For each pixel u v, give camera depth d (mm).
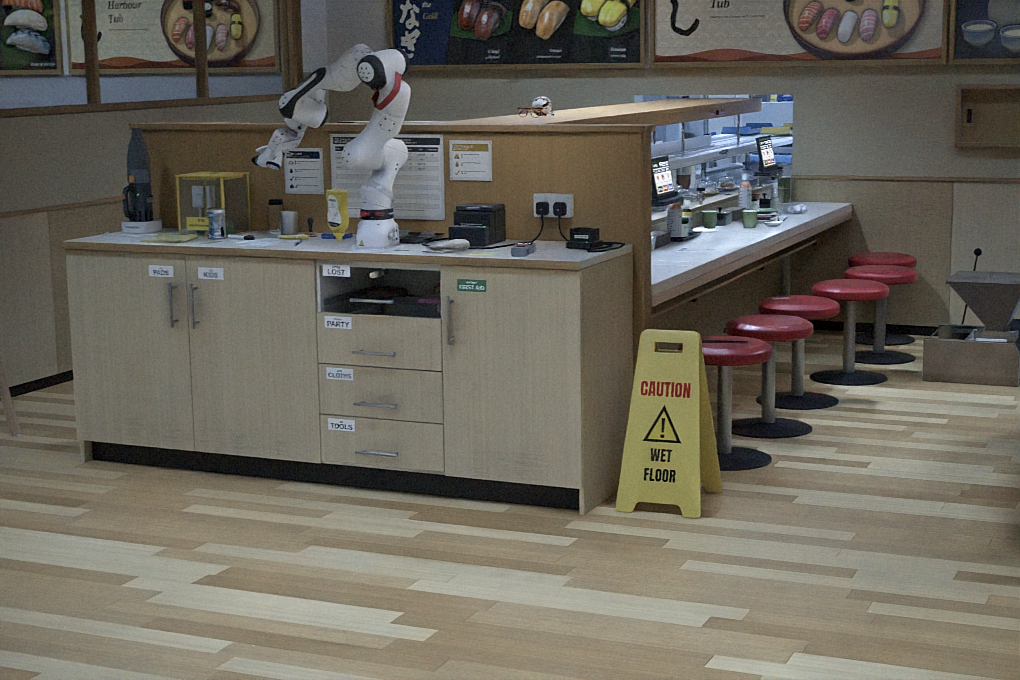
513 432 5717
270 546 5380
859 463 6334
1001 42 8679
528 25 9728
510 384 5691
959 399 7449
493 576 5038
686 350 5688
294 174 6501
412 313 6306
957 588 4861
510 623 4621
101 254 6298
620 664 4301
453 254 5737
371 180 5906
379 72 5679
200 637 4548
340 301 6099
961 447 6561
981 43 8721
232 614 4731
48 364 8020
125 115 8489
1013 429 6854
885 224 9075
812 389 7715
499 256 5661
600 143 5972
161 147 6737
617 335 5885
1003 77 8717
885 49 8925
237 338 6112
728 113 8808
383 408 5910
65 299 8109
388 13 10056
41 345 7965
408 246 5994
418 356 5818
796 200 9252
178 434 6292
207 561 5231
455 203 6245
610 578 5001
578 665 4298
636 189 5946
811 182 9201
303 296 5967
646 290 6023
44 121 7920
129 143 8533
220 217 6308
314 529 5565
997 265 8871
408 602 4811
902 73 8922
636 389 5733
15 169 7752
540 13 9685
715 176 9679
